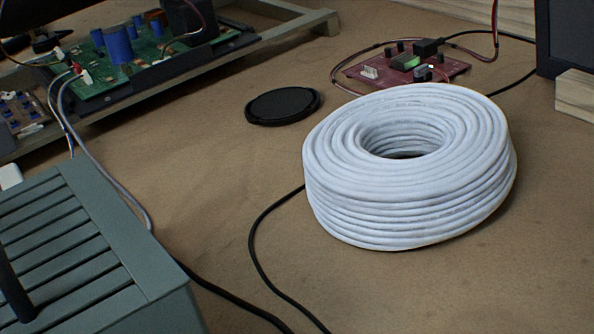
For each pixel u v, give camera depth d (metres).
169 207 0.587
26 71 0.909
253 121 0.681
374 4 0.942
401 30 0.835
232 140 0.670
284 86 0.757
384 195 0.446
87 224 0.355
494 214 0.485
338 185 0.467
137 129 0.742
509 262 0.438
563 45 0.588
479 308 0.409
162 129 0.727
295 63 0.809
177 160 0.659
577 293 0.400
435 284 0.436
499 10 0.762
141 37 0.889
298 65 0.802
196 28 0.793
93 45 0.910
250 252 0.503
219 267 0.500
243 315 0.450
